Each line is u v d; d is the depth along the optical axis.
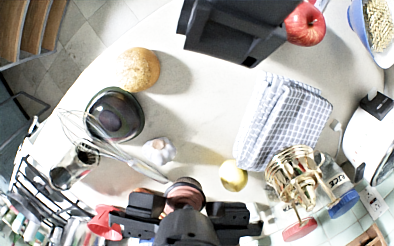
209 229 0.117
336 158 0.386
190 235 0.101
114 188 0.401
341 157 0.386
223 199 0.434
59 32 0.843
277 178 0.227
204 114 0.298
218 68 0.256
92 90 0.262
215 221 0.158
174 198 0.224
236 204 0.174
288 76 0.262
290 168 0.212
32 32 0.619
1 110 0.821
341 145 0.359
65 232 0.422
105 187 0.400
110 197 0.424
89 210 0.525
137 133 0.295
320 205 0.376
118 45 0.226
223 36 0.104
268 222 0.445
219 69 0.256
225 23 0.087
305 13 0.149
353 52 0.225
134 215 0.159
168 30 0.221
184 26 0.110
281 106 0.210
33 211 0.482
